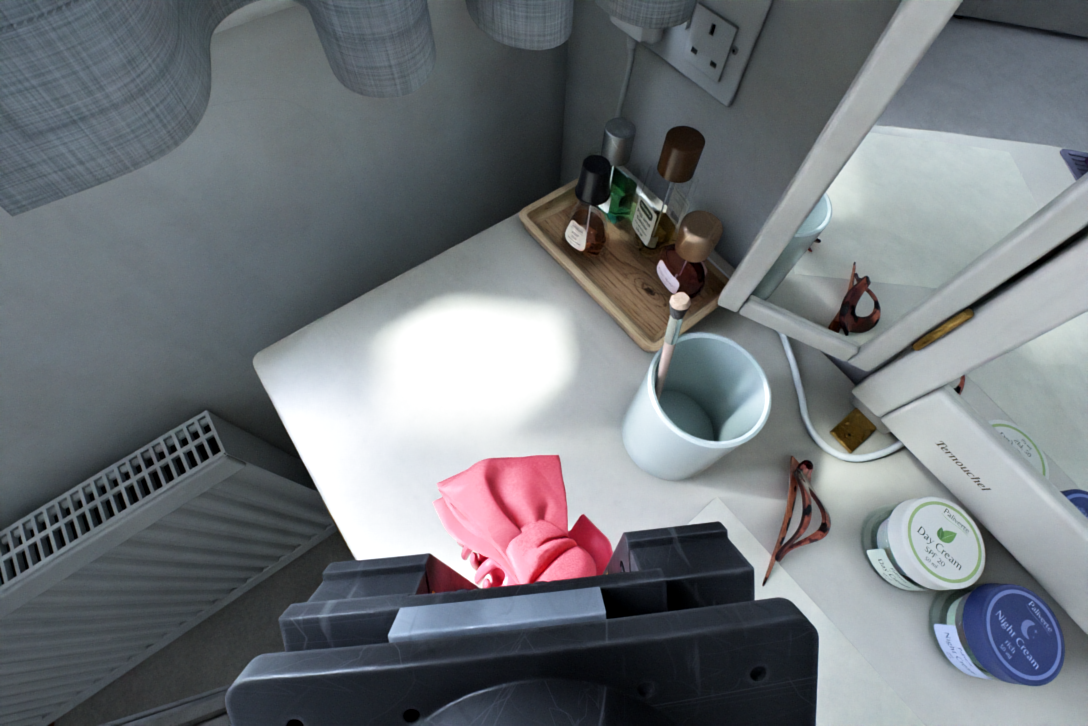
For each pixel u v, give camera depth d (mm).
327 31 203
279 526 757
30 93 157
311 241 491
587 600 87
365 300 422
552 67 508
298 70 357
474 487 194
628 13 257
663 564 103
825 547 349
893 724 302
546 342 412
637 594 92
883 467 377
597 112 522
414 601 91
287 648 90
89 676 726
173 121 201
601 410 388
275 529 754
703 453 287
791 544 334
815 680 78
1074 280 207
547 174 646
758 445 381
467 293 430
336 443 367
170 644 940
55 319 381
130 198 350
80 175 187
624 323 402
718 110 391
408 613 88
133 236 373
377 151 457
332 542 1040
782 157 367
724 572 97
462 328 414
